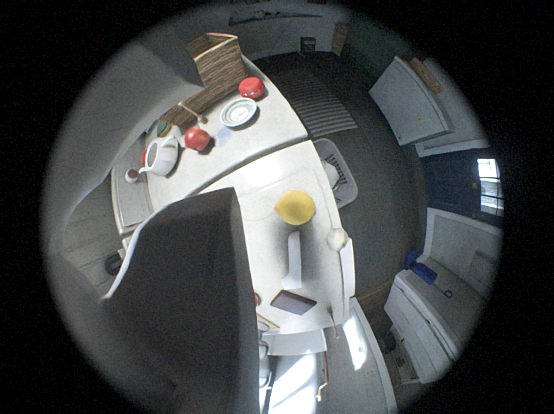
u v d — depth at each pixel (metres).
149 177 0.294
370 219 1.028
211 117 0.215
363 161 0.898
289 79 0.723
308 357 0.517
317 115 0.848
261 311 0.311
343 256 0.225
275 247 0.247
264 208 0.231
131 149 0.193
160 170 0.219
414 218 0.868
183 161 0.257
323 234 0.225
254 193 0.227
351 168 0.948
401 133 0.533
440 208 0.464
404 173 0.784
